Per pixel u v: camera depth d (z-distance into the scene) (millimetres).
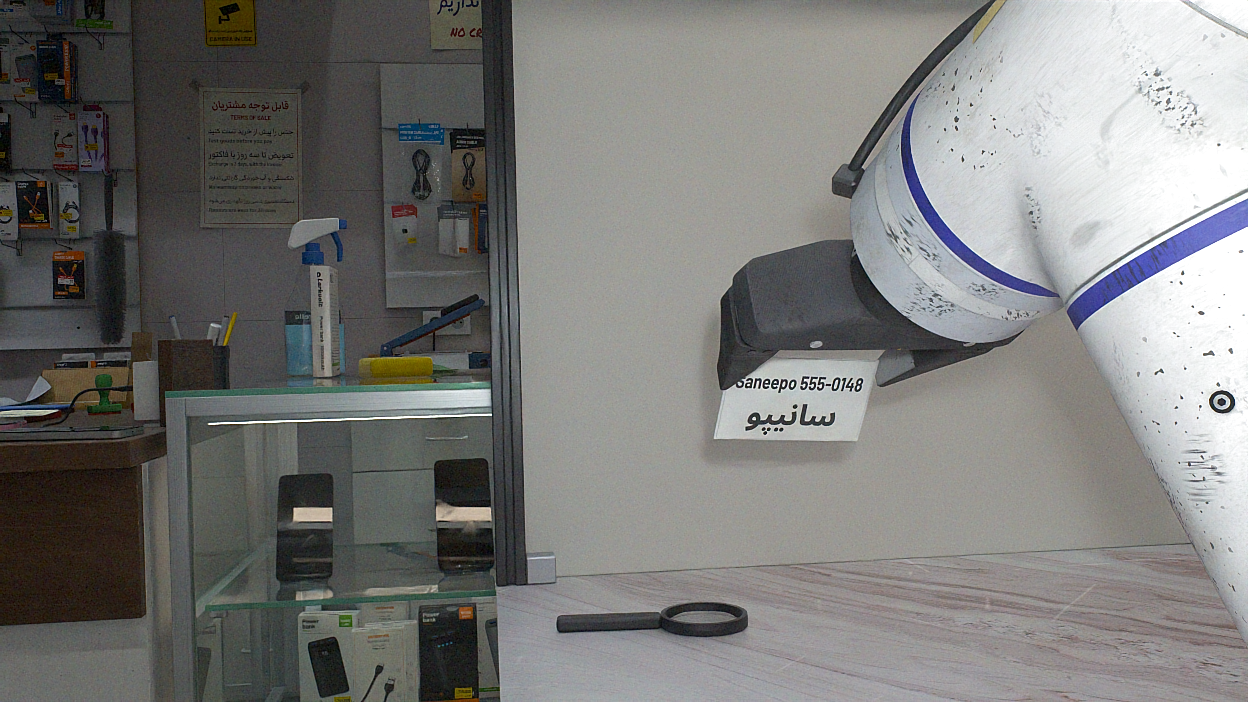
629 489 1112
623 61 1106
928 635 863
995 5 347
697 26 1116
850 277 474
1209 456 298
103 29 3146
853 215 435
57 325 3140
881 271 421
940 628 882
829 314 467
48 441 1178
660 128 1112
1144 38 285
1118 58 294
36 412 1535
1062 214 325
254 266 3237
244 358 3236
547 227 1098
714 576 1089
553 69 1097
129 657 1208
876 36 1141
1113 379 328
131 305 3181
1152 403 312
